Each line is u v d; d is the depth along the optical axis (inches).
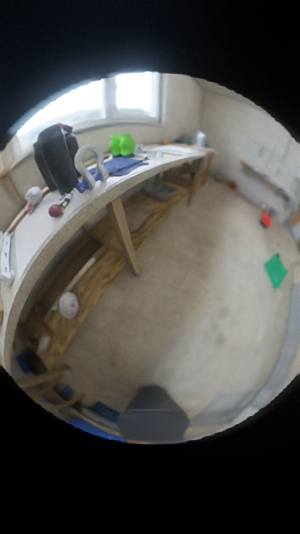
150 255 40.72
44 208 8.74
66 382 14.08
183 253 41.31
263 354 18.40
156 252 41.34
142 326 29.44
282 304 27.89
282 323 22.86
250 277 36.36
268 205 61.27
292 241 52.17
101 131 14.76
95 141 16.36
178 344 26.66
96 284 26.21
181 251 41.70
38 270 6.09
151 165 12.69
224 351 23.83
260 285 34.29
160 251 41.57
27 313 18.78
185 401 14.41
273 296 30.98
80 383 15.94
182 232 46.20
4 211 6.21
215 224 49.74
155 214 38.28
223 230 48.09
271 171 35.32
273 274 36.45
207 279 36.50
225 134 38.24
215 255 41.17
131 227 34.03
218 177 75.37
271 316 26.59
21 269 4.88
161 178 57.78
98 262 29.16
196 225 48.58
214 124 34.71
